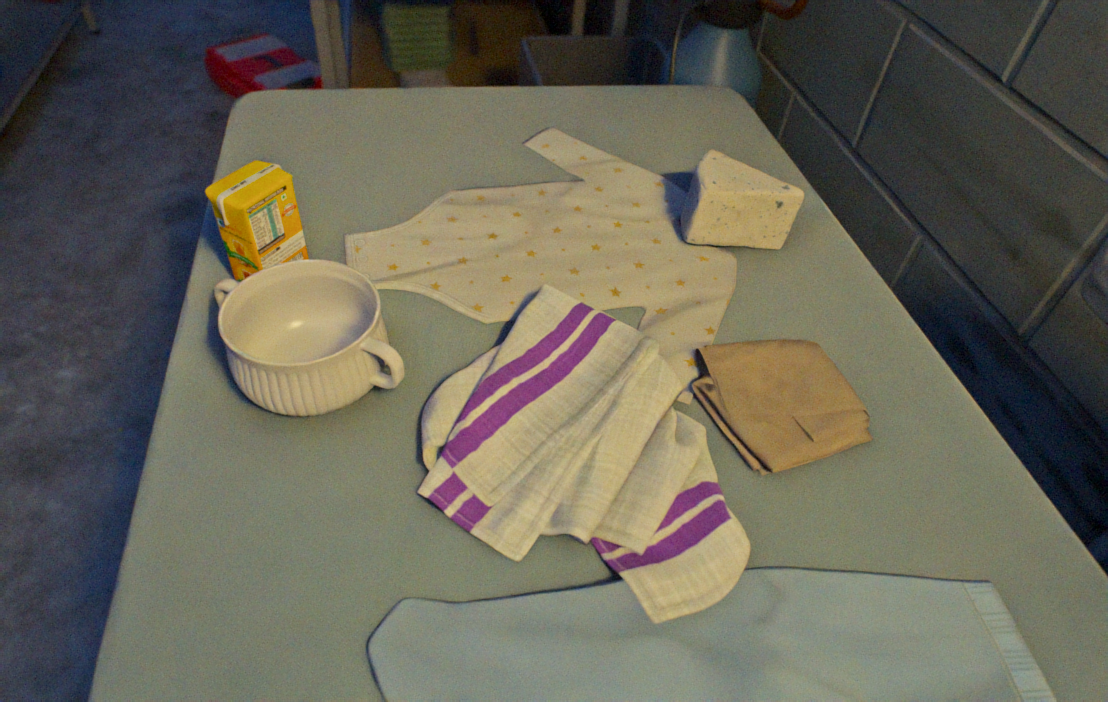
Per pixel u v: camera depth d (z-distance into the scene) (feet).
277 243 1.942
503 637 1.415
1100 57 2.201
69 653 4.003
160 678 1.313
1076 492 2.419
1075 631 1.546
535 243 2.315
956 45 2.771
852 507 1.721
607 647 1.384
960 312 2.874
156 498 1.568
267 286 1.795
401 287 2.111
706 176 2.246
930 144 2.952
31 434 4.980
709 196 2.211
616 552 1.570
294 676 1.338
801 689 1.381
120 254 6.369
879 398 1.982
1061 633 1.540
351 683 1.339
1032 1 2.417
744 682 1.375
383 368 1.792
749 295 2.242
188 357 1.858
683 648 1.410
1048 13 2.374
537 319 1.950
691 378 1.966
